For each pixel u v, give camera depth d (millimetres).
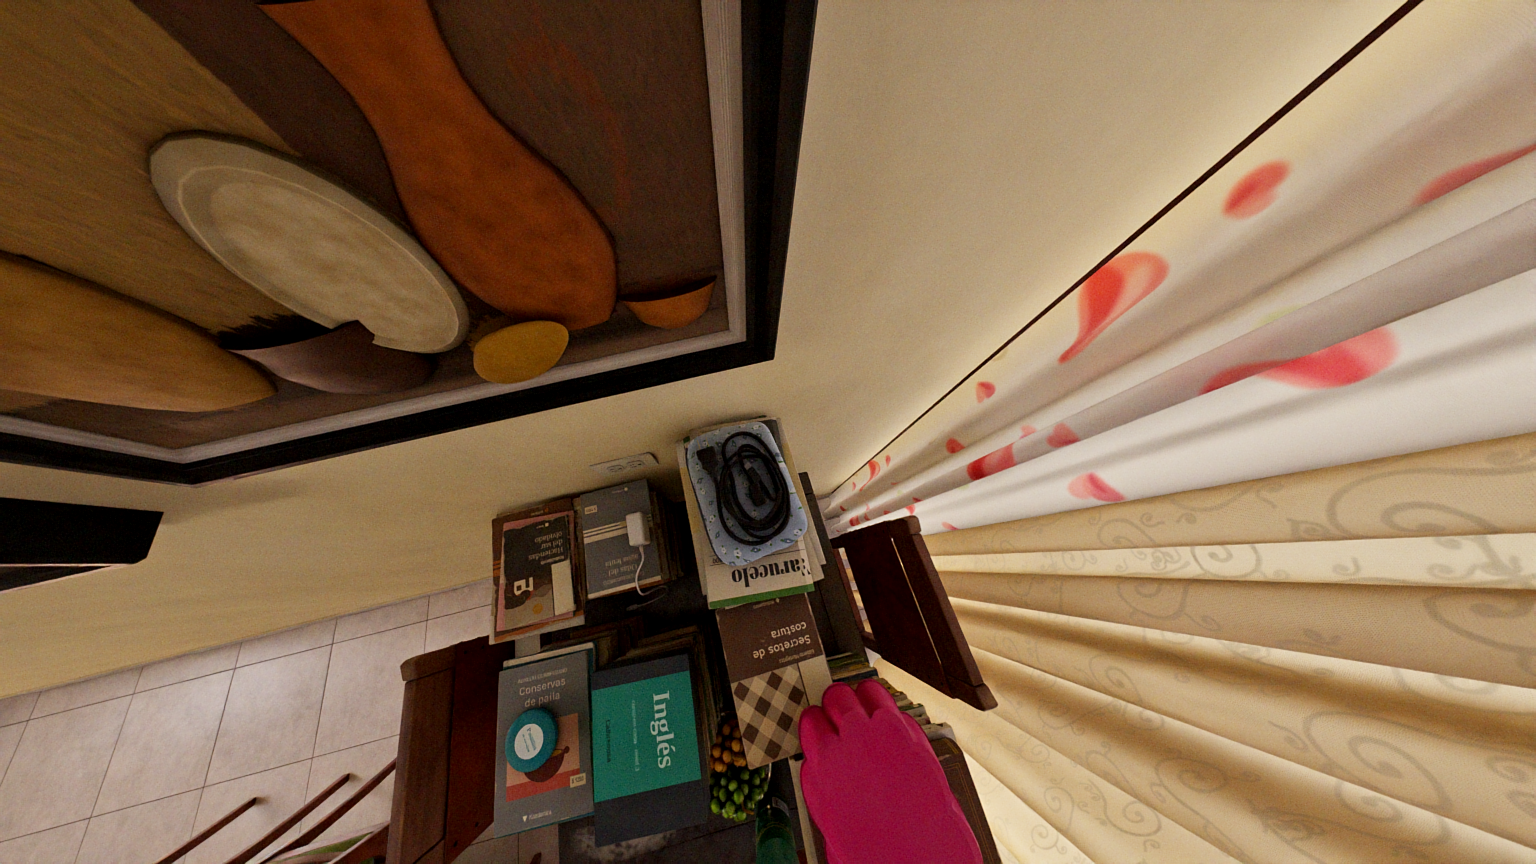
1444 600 217
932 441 715
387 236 179
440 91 139
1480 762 218
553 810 483
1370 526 239
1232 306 294
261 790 1363
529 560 634
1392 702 273
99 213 151
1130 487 406
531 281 219
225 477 329
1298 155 263
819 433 736
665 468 709
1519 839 210
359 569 881
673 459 669
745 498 438
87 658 1111
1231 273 275
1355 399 252
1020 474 607
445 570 1166
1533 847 207
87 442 263
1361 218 220
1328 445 266
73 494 342
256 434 303
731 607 450
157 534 458
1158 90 225
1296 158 264
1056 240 338
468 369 294
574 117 159
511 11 127
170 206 150
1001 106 211
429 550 871
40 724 1461
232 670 1518
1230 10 192
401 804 563
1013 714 638
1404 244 240
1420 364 239
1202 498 332
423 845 576
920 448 770
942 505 840
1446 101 194
